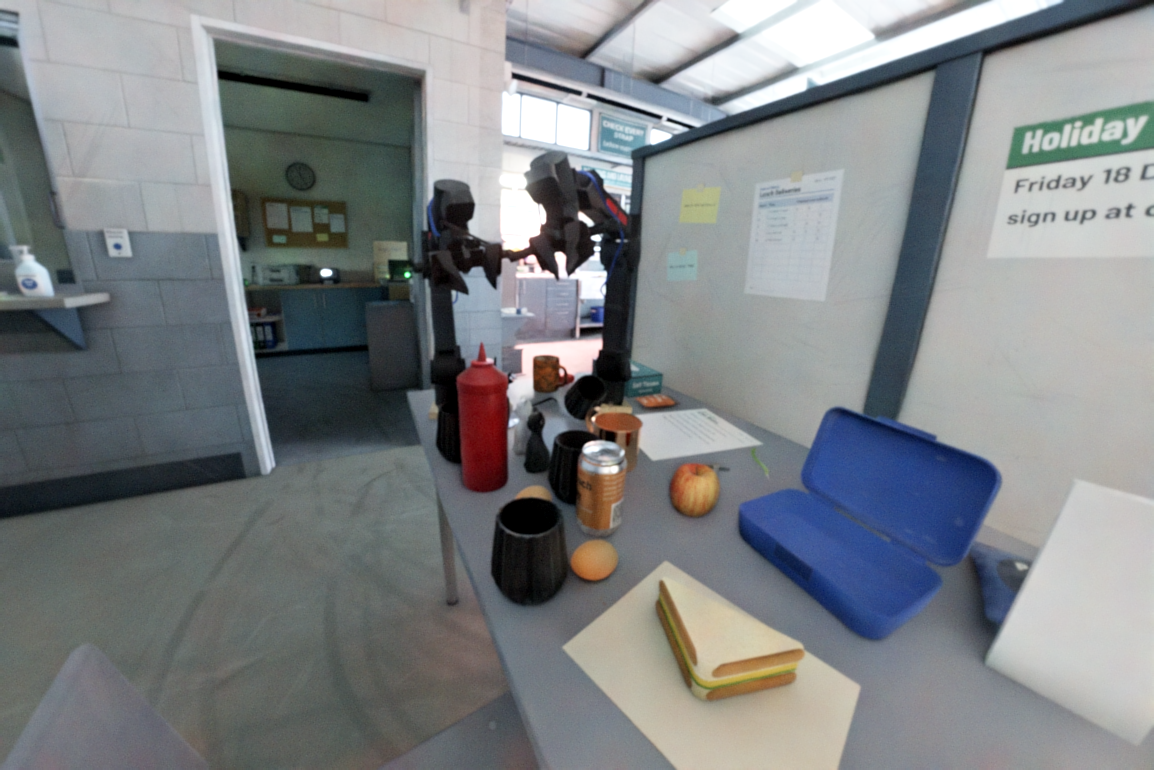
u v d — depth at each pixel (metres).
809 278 0.821
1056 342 0.497
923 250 0.621
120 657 0.915
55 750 0.201
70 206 1.269
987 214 0.549
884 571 0.439
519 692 0.309
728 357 1.048
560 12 4.250
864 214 0.708
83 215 1.292
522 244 5.382
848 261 0.745
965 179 0.568
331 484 1.796
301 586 1.203
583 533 0.518
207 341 1.586
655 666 0.334
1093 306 0.463
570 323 5.584
